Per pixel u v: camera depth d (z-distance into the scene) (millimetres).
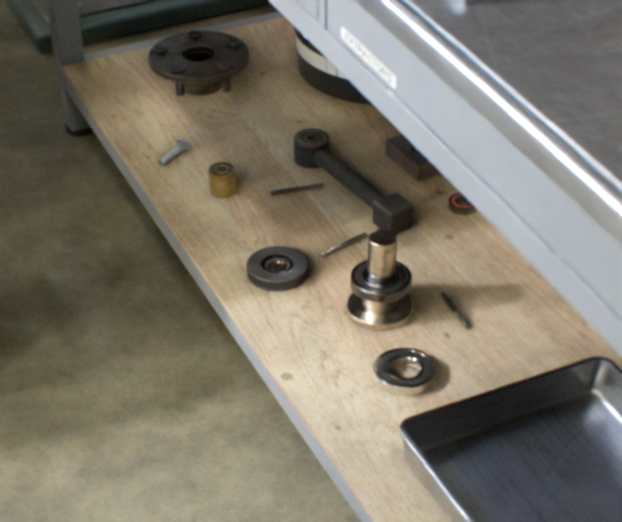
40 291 1966
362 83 1086
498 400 1520
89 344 1878
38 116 2317
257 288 1735
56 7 2078
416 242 1802
